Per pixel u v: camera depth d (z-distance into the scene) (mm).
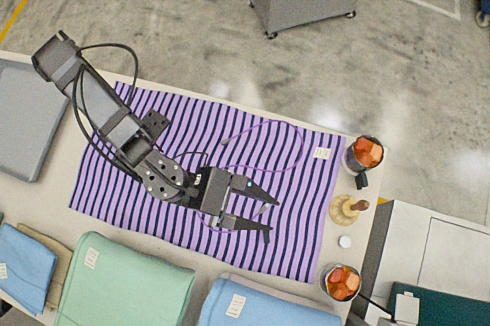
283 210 797
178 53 1934
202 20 1993
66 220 800
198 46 1943
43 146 800
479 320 437
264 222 791
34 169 784
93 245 643
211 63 1910
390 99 1838
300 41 1940
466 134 1780
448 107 1824
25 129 864
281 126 848
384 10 2006
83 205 806
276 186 812
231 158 830
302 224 787
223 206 497
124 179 822
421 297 659
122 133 502
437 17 1999
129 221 794
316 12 1809
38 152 845
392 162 1745
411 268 850
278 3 1621
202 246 777
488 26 1992
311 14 1815
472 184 1703
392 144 1770
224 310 609
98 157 837
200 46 1943
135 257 644
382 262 857
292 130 845
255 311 605
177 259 775
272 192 808
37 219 801
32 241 697
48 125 864
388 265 854
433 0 2040
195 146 840
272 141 839
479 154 1747
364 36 1949
